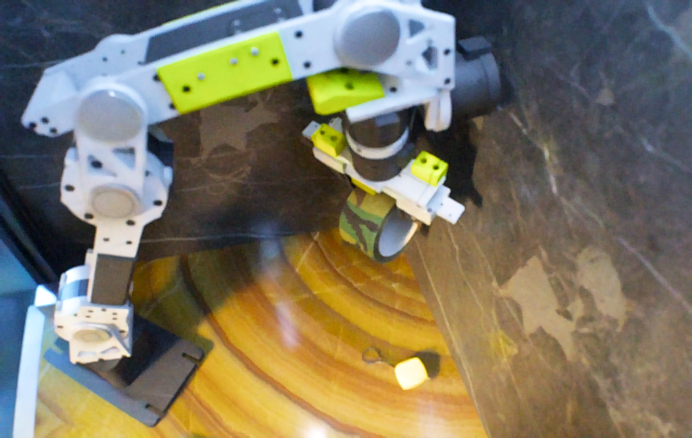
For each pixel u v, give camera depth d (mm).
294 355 624
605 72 291
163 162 349
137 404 543
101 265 386
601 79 296
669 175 257
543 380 425
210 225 692
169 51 282
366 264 744
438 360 637
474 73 353
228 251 738
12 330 1453
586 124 319
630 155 285
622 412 323
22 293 1558
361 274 730
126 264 394
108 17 414
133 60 314
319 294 697
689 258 251
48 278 625
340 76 333
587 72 308
